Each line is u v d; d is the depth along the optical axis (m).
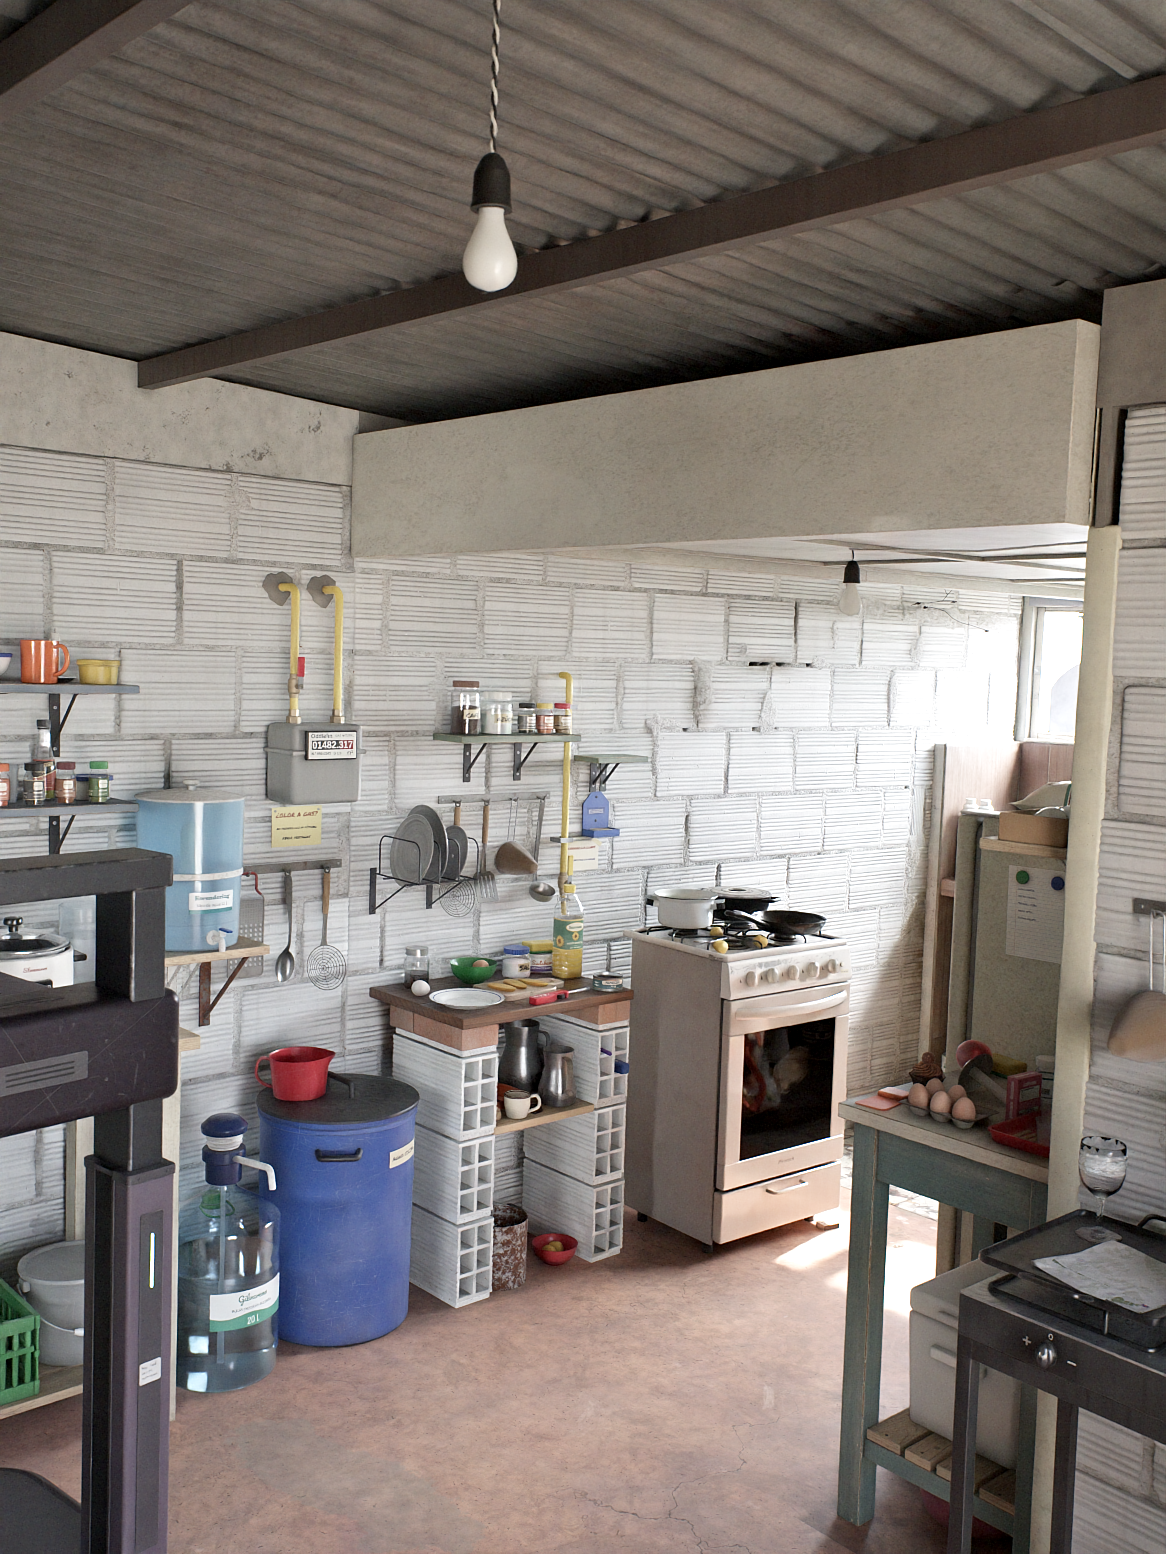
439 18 1.660
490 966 4.166
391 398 3.831
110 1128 2.233
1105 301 2.415
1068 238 2.250
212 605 3.713
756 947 4.323
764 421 2.868
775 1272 4.164
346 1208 3.604
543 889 4.452
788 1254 4.292
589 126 1.927
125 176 2.259
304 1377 3.489
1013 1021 3.303
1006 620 5.790
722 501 2.955
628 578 4.581
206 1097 3.816
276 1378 3.480
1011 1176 2.683
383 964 4.145
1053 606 5.777
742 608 4.895
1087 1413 2.504
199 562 3.678
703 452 2.990
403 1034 4.008
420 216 2.355
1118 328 2.399
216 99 1.948
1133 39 1.608
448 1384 3.474
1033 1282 2.090
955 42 1.645
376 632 4.035
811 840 5.205
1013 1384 2.799
